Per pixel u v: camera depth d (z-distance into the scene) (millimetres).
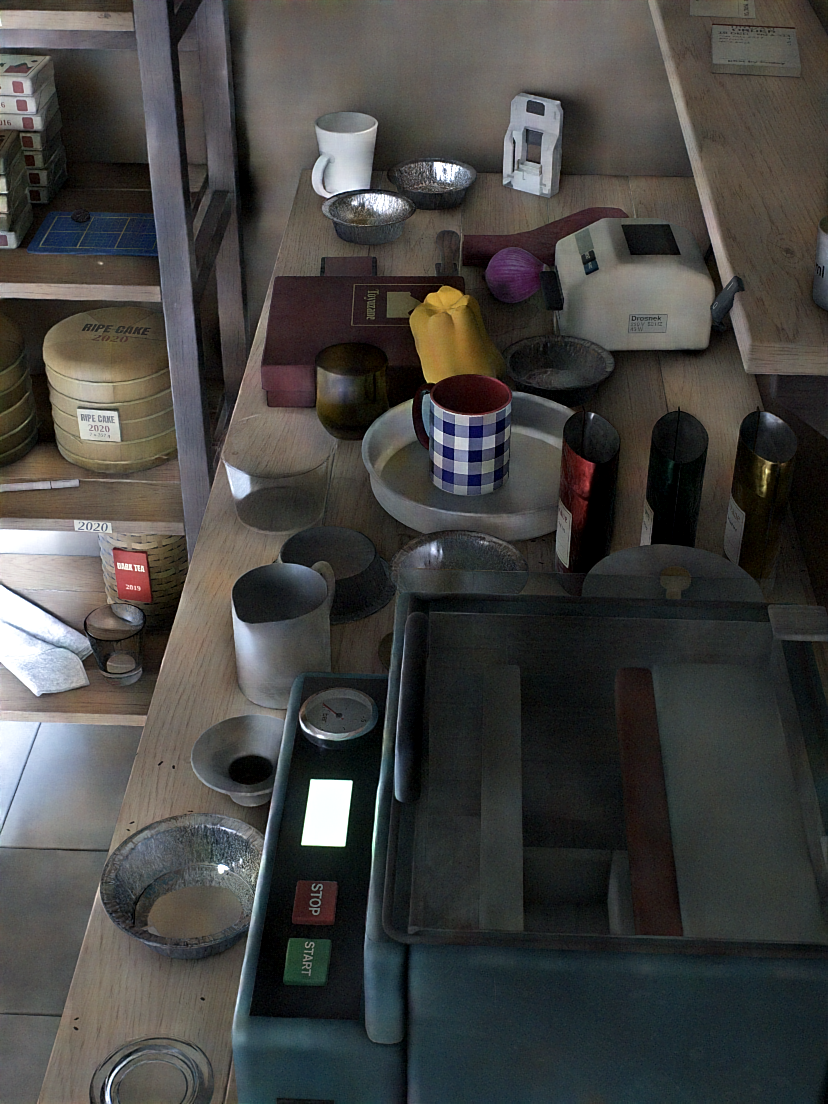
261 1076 837
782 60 1347
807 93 1304
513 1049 813
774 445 1413
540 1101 838
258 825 1188
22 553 2734
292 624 1247
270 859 925
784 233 1069
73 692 2420
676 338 1791
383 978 786
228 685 1323
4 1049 2034
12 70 2091
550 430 1647
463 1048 815
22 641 2499
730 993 780
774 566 1410
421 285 1837
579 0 2143
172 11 1783
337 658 1353
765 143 1209
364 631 1385
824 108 1274
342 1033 823
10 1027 2062
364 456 1545
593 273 1750
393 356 1692
